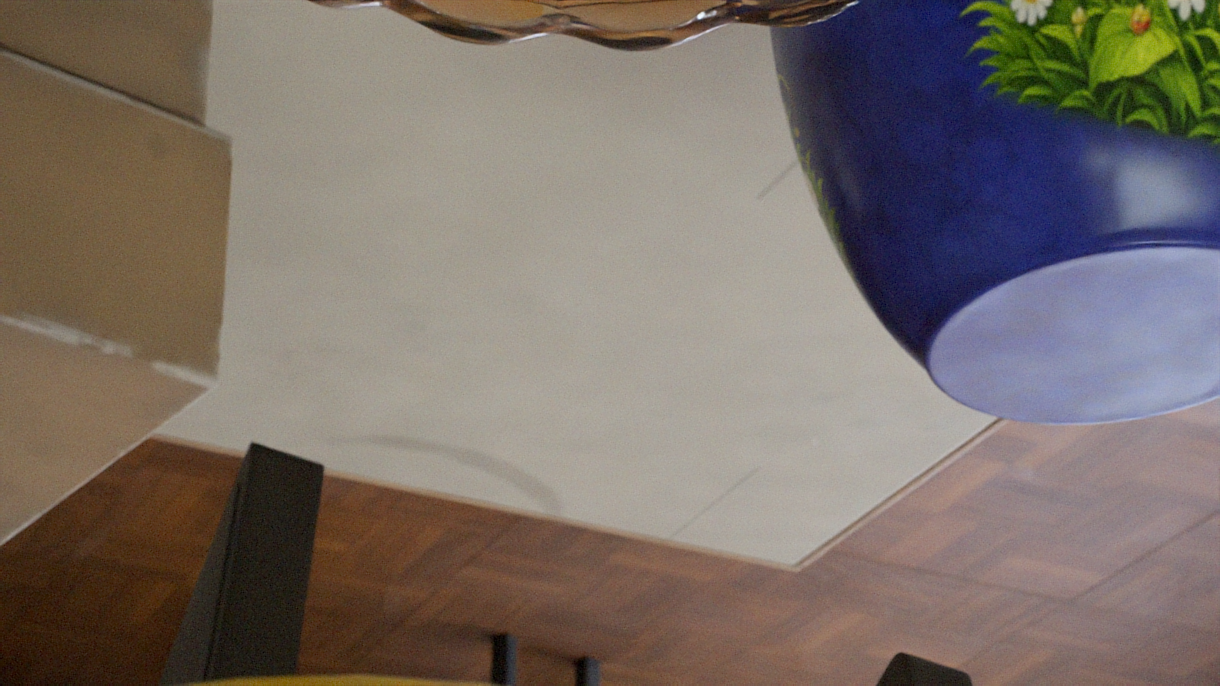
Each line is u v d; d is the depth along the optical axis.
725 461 0.744
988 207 0.392
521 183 0.614
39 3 0.486
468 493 0.761
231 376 0.697
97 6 0.494
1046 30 0.387
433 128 0.593
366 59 0.569
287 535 0.137
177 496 2.621
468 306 0.665
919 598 2.861
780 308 0.667
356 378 0.698
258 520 0.137
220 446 0.734
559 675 3.053
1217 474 2.594
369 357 0.688
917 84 0.397
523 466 0.746
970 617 2.909
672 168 0.608
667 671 3.045
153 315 0.473
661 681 3.072
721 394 0.708
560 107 0.586
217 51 0.566
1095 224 0.387
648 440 0.732
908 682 0.148
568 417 0.719
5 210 0.461
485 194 0.618
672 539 0.790
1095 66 0.385
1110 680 3.080
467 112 0.587
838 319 0.672
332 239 0.635
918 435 0.730
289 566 0.135
